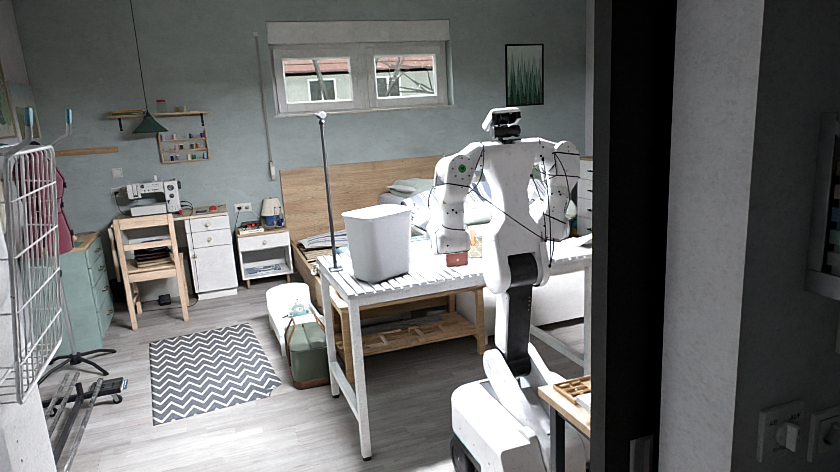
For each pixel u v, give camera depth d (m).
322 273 3.113
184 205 5.198
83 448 2.939
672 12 0.862
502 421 2.241
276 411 3.180
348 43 5.753
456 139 6.183
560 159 2.236
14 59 4.510
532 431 2.121
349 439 2.872
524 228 2.242
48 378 3.767
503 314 2.333
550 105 6.486
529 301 2.311
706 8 0.781
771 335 0.823
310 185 5.713
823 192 0.773
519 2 6.123
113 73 4.997
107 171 5.126
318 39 5.533
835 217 0.780
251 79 5.378
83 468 2.771
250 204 5.585
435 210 4.415
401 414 3.073
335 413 3.123
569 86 6.520
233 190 5.515
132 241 5.273
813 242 0.795
